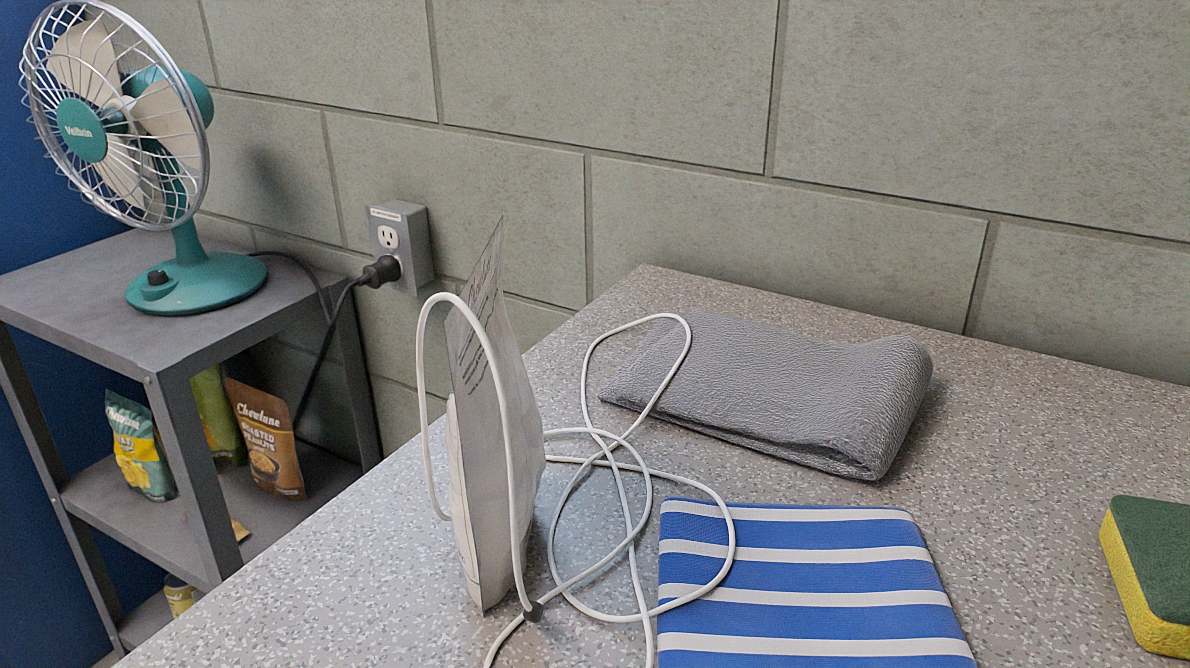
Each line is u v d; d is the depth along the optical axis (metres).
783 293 0.826
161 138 0.982
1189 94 0.588
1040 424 0.609
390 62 0.967
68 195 1.281
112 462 1.374
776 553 0.485
